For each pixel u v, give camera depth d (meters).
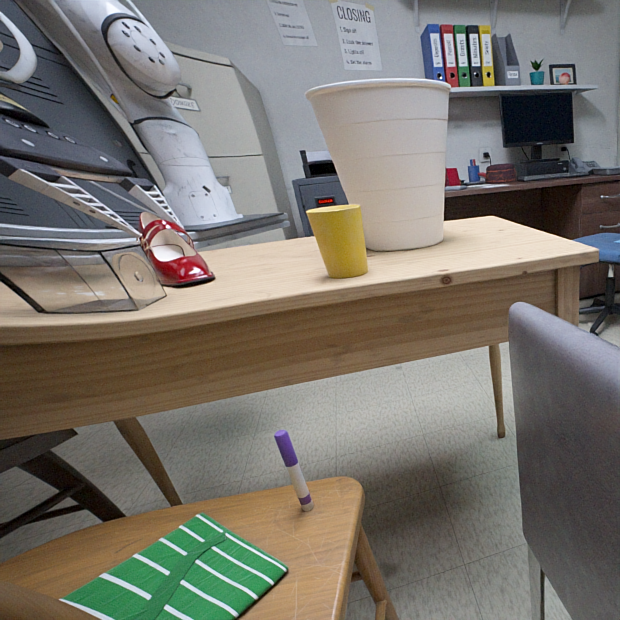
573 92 2.813
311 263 0.799
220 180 1.999
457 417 1.672
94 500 1.082
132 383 0.620
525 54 2.779
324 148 2.620
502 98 2.607
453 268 0.691
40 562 0.603
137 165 2.047
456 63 2.473
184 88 1.859
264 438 1.634
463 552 1.100
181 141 1.113
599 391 0.392
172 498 1.213
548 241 0.841
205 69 1.856
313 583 0.519
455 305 0.738
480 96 2.794
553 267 0.732
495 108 2.855
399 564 1.081
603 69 2.980
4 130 0.696
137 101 1.104
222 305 0.588
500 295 0.759
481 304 0.754
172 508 0.654
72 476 1.048
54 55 1.924
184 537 0.579
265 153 2.099
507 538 1.130
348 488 0.672
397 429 1.627
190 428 1.732
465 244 0.873
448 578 1.035
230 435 1.667
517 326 0.541
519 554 1.083
